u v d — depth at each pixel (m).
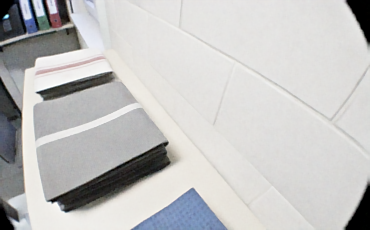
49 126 0.240
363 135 0.098
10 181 1.539
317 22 0.102
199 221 0.179
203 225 0.177
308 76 0.120
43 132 0.230
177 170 0.269
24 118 0.318
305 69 0.121
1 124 1.224
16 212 0.623
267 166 0.185
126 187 0.244
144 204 0.229
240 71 0.173
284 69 0.135
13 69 1.500
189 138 0.322
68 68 0.392
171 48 0.267
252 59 0.157
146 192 0.241
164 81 0.329
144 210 0.223
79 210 0.214
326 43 0.102
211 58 0.201
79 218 0.207
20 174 1.616
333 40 0.098
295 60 0.125
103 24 0.579
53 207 0.211
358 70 0.091
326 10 0.094
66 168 0.201
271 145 0.171
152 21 0.287
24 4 1.058
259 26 0.139
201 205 0.192
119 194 0.235
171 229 0.173
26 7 1.082
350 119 0.104
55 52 1.658
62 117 0.261
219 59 0.191
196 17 0.197
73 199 0.211
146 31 0.319
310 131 0.133
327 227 0.138
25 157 0.258
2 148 1.120
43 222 0.195
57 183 0.184
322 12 0.097
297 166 0.153
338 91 0.106
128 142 0.236
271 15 0.127
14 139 1.354
